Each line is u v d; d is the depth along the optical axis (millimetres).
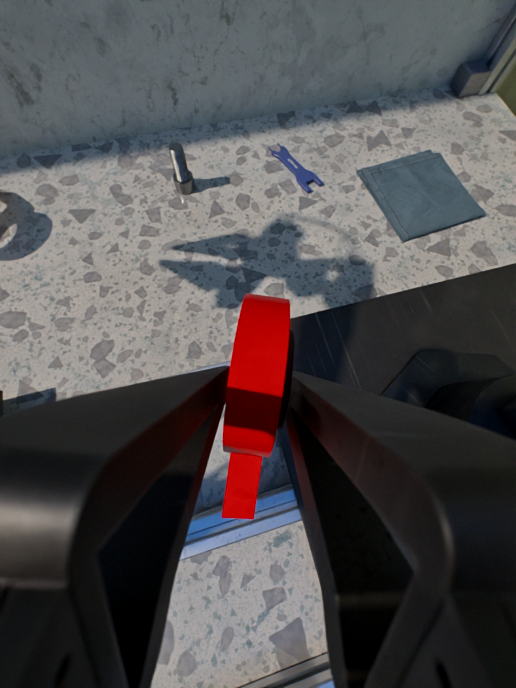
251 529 274
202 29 384
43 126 435
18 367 348
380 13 420
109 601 50
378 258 415
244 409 71
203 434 77
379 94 528
